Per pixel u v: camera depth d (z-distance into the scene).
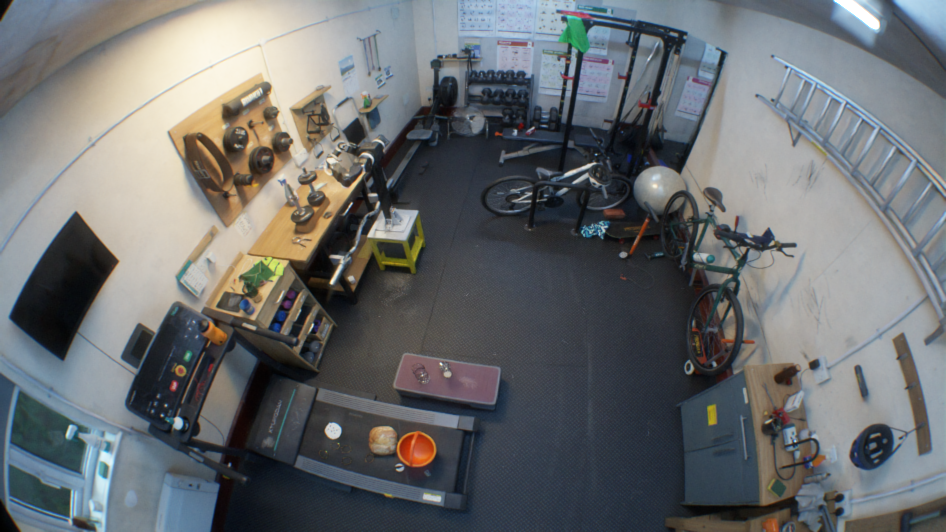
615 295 2.652
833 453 0.764
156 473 0.841
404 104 4.126
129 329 0.908
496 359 2.258
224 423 1.514
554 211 3.363
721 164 2.383
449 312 2.515
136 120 0.803
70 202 0.544
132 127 0.793
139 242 0.975
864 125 0.859
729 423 1.347
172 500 0.816
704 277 2.560
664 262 2.918
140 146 0.875
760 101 1.743
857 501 0.518
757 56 1.648
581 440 1.856
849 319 1.009
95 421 0.575
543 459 1.775
